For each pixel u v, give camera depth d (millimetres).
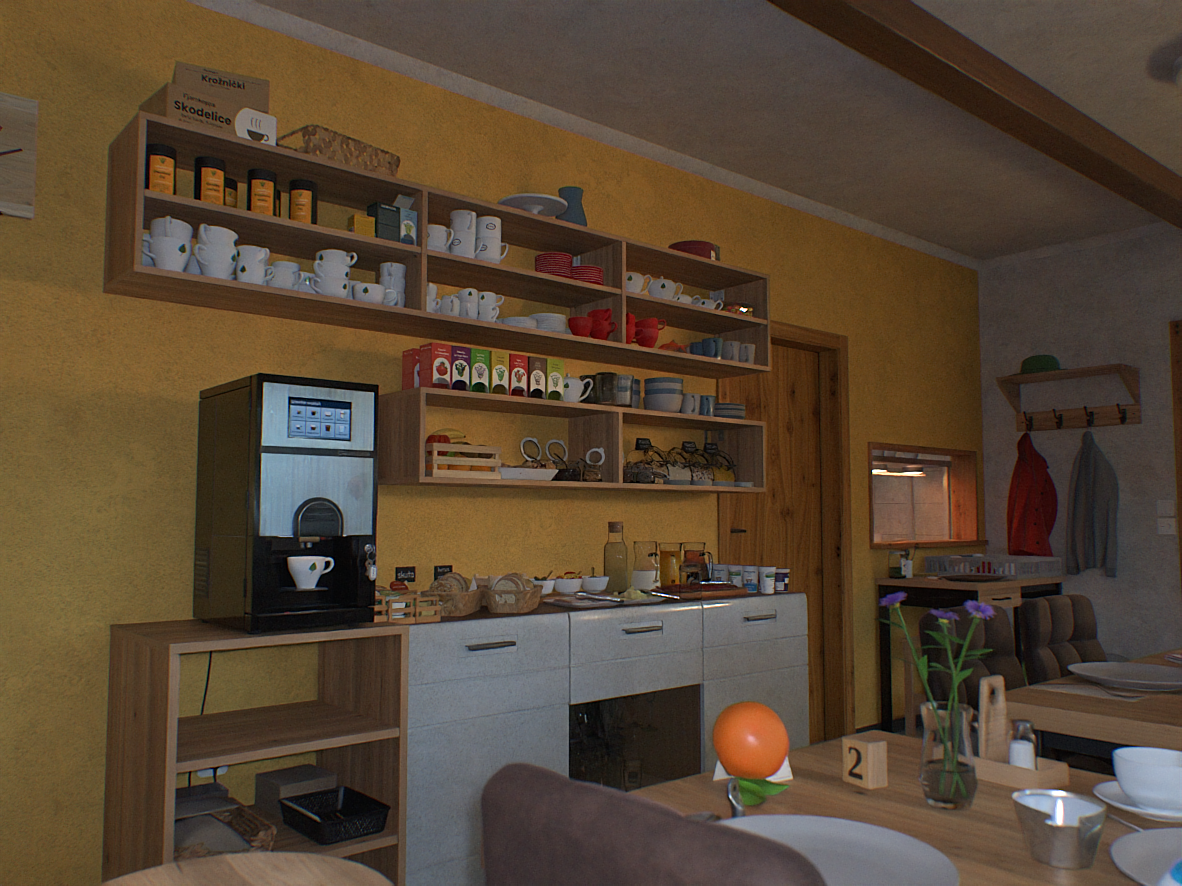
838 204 4652
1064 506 5273
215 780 2642
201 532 2504
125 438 2570
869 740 1263
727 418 3736
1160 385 4930
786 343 4563
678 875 671
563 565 3528
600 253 3491
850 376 4796
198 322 2713
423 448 2840
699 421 3691
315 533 2311
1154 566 4912
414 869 2519
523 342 3265
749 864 639
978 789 1244
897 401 5065
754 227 4364
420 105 3234
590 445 3474
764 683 3484
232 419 2367
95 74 2571
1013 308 5547
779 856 640
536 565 3447
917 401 5196
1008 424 5537
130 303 2597
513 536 3388
